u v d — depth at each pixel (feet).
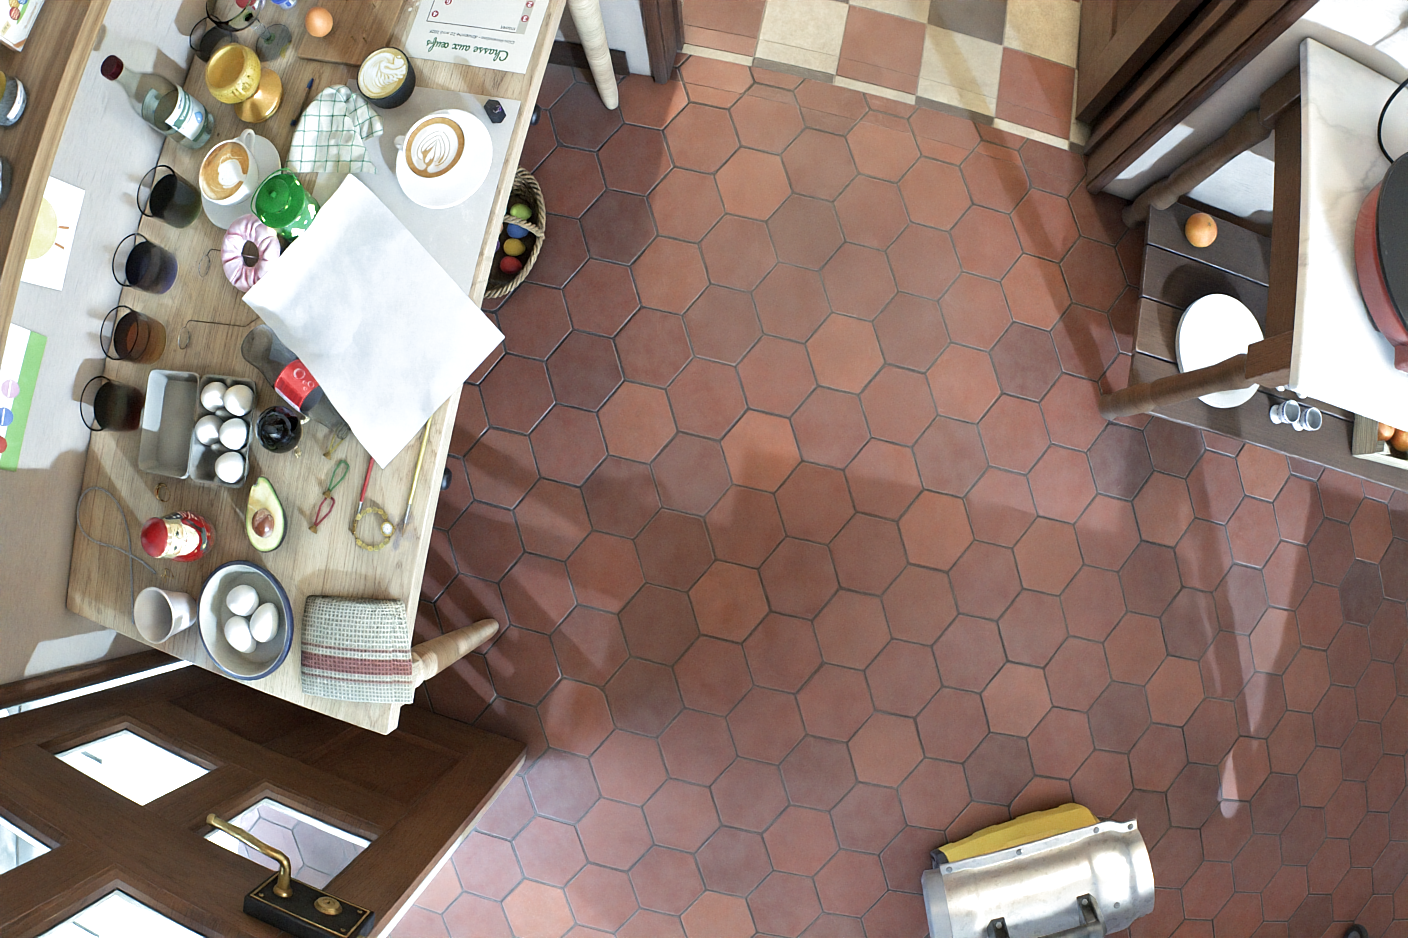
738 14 6.579
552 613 6.354
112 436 3.995
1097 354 6.385
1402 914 6.033
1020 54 6.525
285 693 3.908
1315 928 6.063
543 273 6.492
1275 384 4.113
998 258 6.438
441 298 3.986
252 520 3.791
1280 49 3.872
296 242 3.922
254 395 3.873
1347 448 5.808
